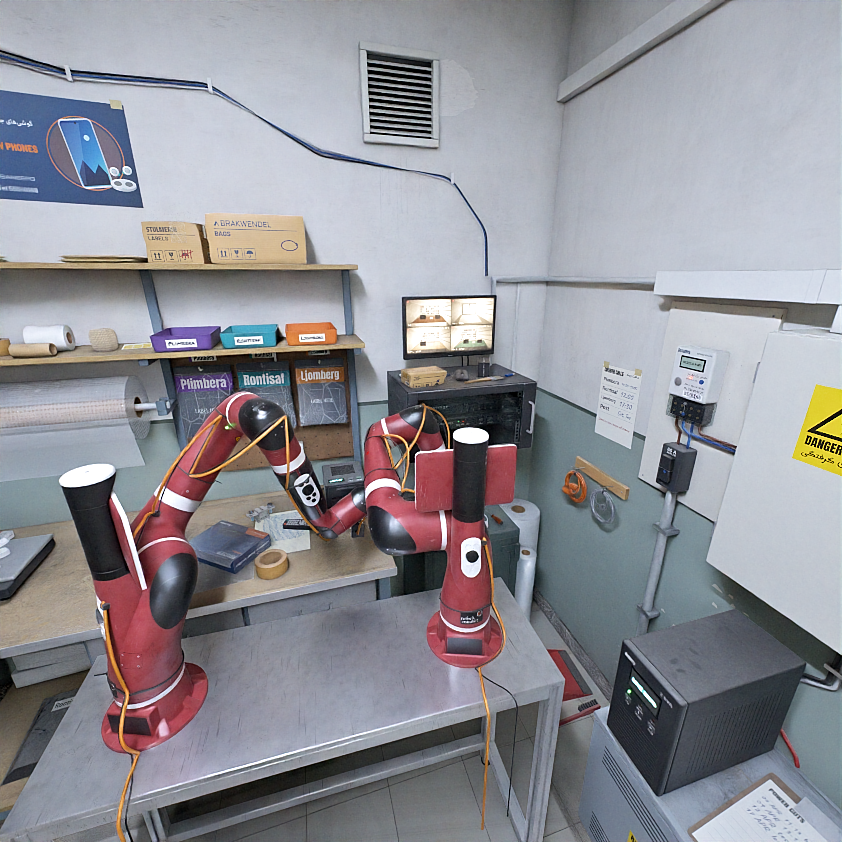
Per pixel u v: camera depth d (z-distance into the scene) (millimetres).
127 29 1340
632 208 1493
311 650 1129
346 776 1500
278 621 1223
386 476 1196
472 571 1037
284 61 1475
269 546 1559
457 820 1494
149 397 1695
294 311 1746
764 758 1171
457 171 1752
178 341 1421
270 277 1679
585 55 1643
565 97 1730
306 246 1680
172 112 1433
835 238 955
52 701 1636
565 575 2143
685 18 1205
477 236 1863
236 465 1864
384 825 1482
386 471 1215
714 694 991
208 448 1080
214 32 1400
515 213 1879
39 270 1469
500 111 1726
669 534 1428
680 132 1290
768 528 1008
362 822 1490
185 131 1459
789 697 1103
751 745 1131
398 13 1524
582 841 1443
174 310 1622
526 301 2033
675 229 1337
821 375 875
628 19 1435
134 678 878
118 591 836
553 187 1890
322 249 1700
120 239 1504
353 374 1859
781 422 956
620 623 1779
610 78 1534
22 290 1473
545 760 1137
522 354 2122
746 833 1015
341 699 1000
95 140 1400
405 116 1630
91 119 1381
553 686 1043
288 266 1506
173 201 1512
